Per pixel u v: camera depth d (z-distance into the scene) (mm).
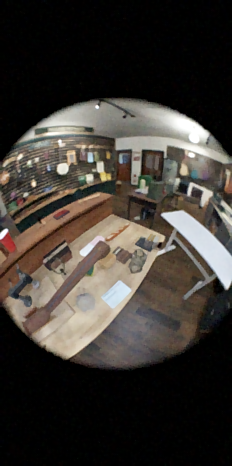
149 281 1218
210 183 2364
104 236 652
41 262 448
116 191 3721
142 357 401
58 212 525
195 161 2293
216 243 742
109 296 363
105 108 792
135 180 4601
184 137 1690
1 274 207
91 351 476
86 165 2139
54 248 456
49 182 1600
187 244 1705
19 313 183
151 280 1227
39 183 1413
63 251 465
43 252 446
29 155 876
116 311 312
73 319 268
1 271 197
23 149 675
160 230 2055
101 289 388
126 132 2548
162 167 3435
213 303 565
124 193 3929
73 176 2024
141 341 593
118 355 452
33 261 397
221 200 1753
